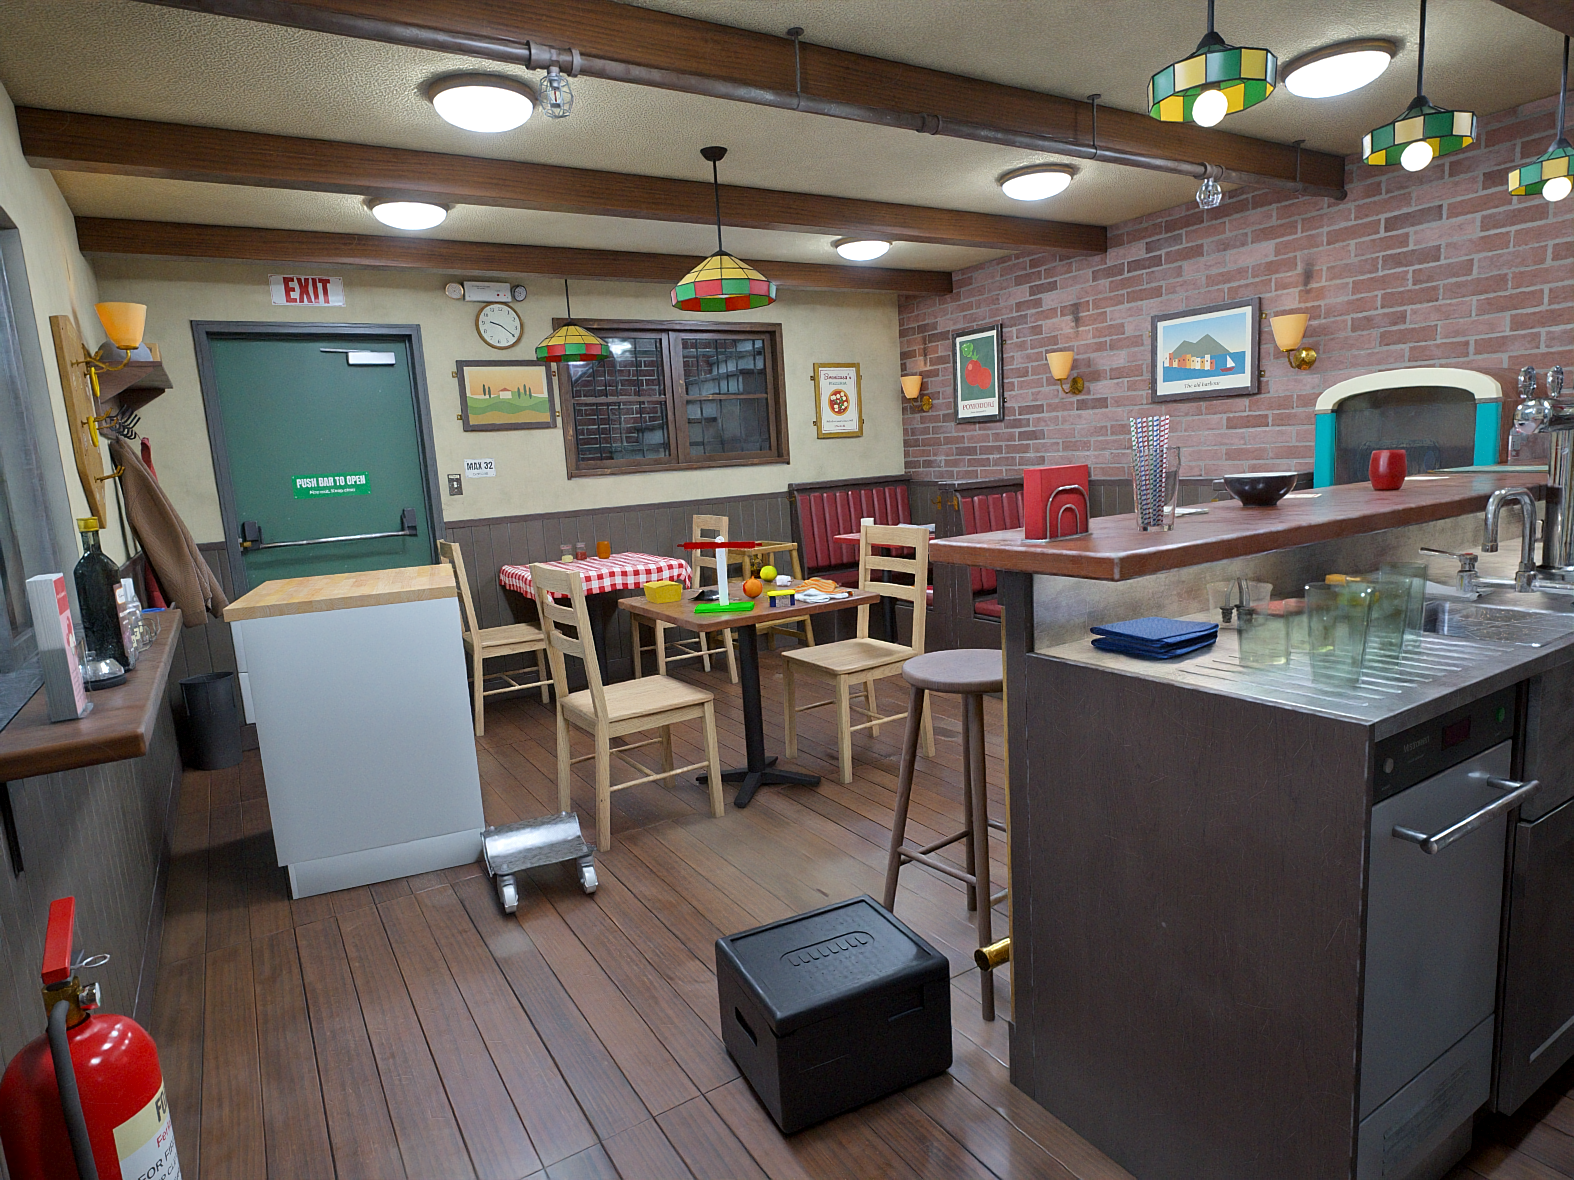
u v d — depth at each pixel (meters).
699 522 5.338
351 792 2.855
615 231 4.249
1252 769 1.292
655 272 4.756
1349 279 3.825
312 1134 1.812
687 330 5.532
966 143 3.304
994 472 5.718
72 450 2.555
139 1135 1.019
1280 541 1.607
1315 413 3.526
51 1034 0.956
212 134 2.724
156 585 3.844
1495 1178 1.535
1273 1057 1.325
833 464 6.141
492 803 3.549
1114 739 1.493
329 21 1.782
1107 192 4.102
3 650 1.769
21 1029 1.227
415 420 4.815
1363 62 2.639
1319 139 3.517
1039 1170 1.611
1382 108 3.206
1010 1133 1.701
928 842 2.961
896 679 5.043
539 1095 1.883
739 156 3.291
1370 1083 1.297
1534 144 3.248
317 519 4.647
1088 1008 1.623
